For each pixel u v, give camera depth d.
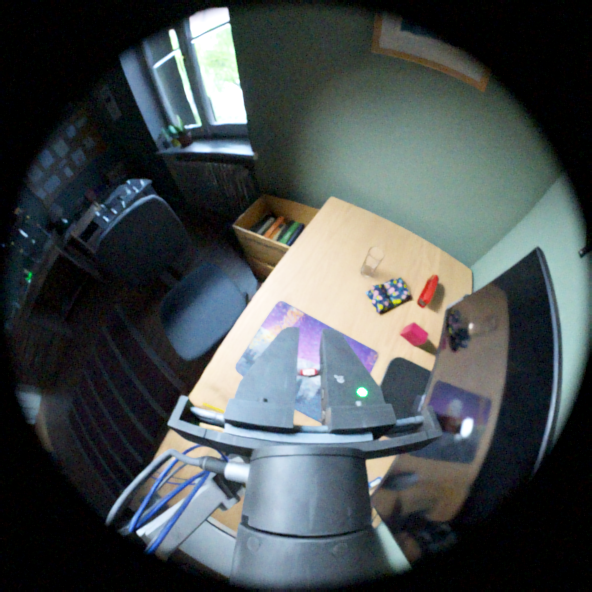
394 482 0.223
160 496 0.285
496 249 0.479
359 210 0.741
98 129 0.811
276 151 0.761
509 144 0.193
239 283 1.449
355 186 0.736
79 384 1.011
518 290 0.171
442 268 0.615
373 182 0.669
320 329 0.538
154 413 1.009
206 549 0.172
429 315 0.541
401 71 0.230
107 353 1.188
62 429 0.700
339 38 0.198
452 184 0.457
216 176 1.160
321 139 0.607
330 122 0.520
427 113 0.310
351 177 0.706
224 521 0.273
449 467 0.144
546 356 0.084
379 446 0.065
